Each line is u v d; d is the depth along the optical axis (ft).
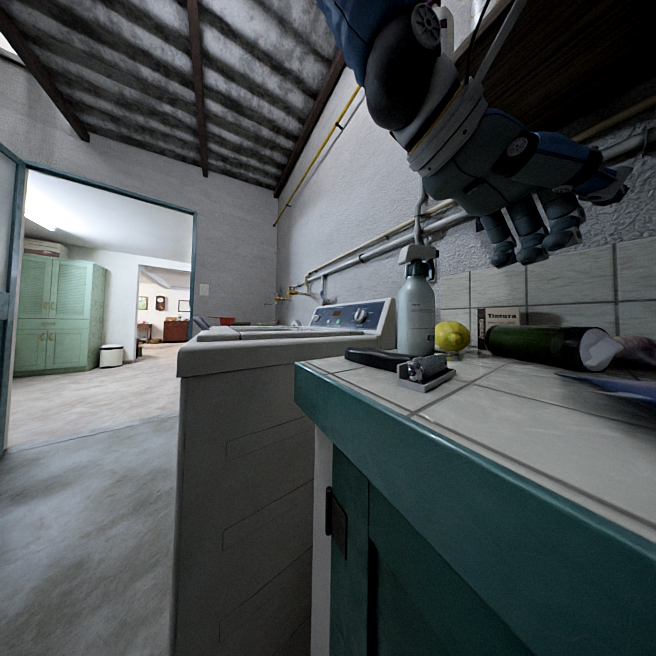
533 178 0.699
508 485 0.235
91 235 9.110
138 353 13.648
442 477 0.302
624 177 0.677
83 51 3.138
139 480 3.257
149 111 4.216
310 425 1.371
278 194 7.005
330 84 3.727
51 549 2.270
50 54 3.175
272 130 4.865
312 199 4.561
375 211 2.692
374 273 2.667
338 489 0.630
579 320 1.126
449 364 0.887
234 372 1.079
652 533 0.176
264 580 1.159
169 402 6.310
